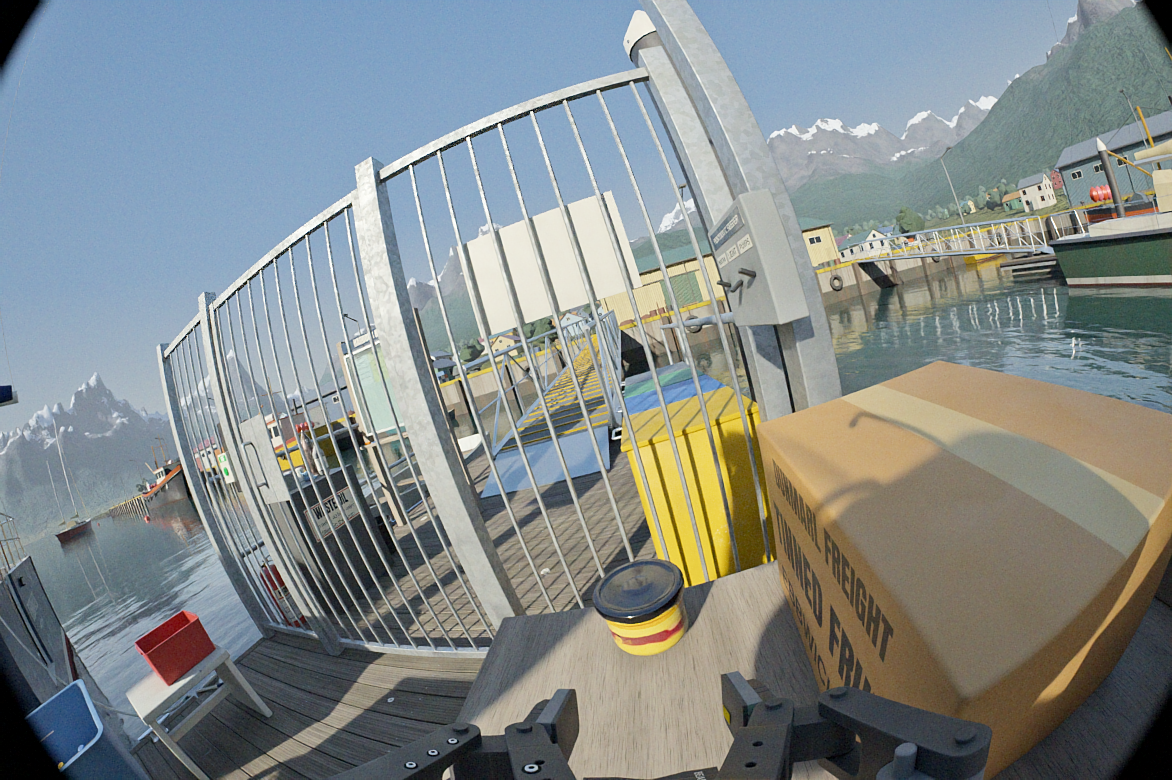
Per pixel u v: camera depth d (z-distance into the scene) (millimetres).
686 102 914
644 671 265
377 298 1067
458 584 1975
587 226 1039
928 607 71
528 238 1059
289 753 613
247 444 1222
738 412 1127
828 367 627
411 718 933
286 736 699
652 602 274
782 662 221
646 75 937
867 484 153
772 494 289
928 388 221
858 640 113
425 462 1129
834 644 148
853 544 121
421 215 1060
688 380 1975
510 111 989
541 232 1053
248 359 1203
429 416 1088
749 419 1129
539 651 324
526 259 1066
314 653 1323
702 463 1158
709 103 599
